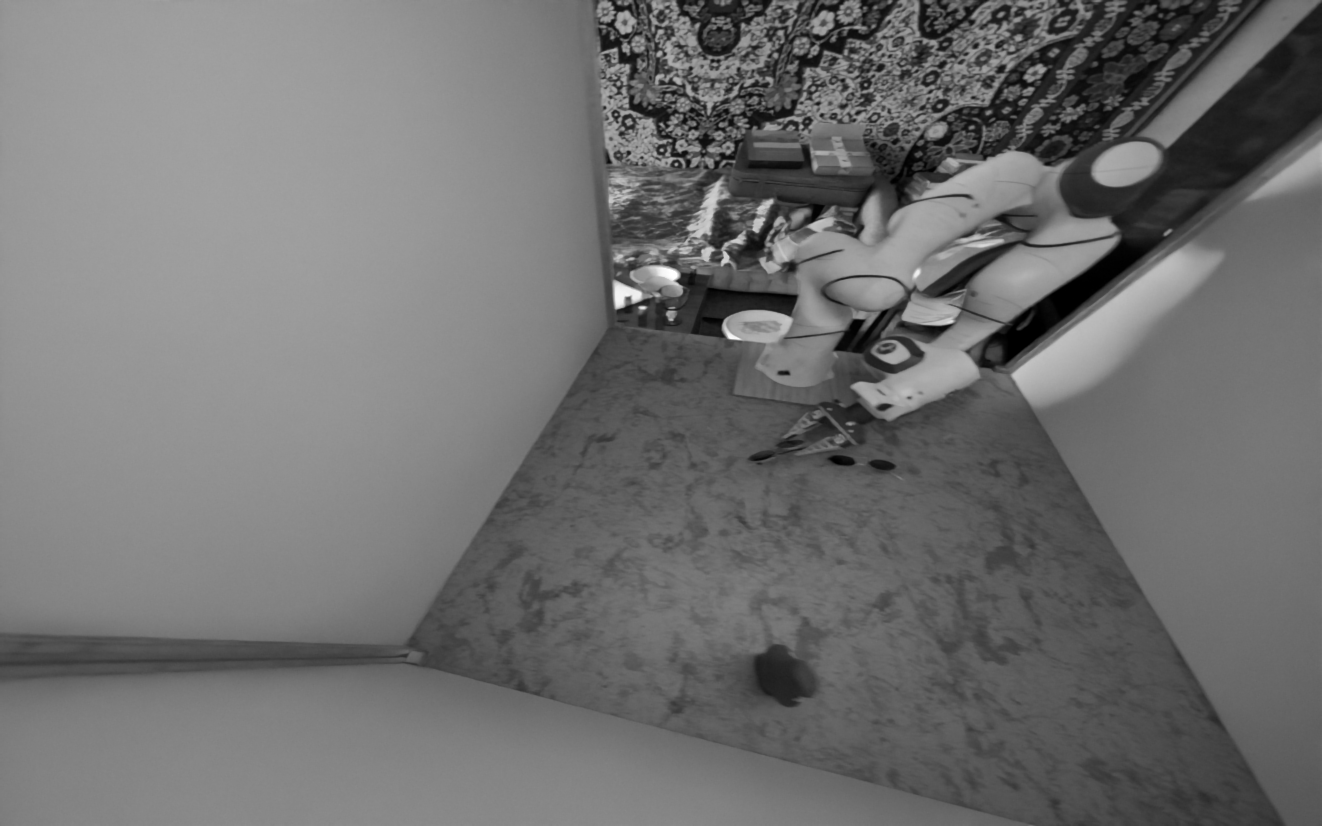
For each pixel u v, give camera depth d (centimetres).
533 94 53.0
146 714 19.5
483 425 61.7
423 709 32.2
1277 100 113.0
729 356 105.4
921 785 45.7
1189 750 48.0
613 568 64.0
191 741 17.8
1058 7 155.1
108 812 12.2
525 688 52.4
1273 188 58.3
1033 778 46.2
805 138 208.1
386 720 27.2
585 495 74.0
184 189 23.1
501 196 51.8
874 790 42.1
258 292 27.9
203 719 20.5
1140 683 52.9
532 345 71.1
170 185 22.5
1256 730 47.1
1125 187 53.5
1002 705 51.2
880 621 58.4
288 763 17.9
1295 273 53.7
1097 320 80.5
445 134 40.4
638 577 63.0
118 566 24.4
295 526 35.1
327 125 29.6
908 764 47.0
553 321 77.2
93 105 19.3
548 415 86.9
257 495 31.3
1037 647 56.0
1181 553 58.1
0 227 17.7
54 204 18.9
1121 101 174.0
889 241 64.8
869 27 169.6
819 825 26.6
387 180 35.4
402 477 46.9
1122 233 149.5
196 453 26.8
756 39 179.6
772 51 182.3
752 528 69.2
